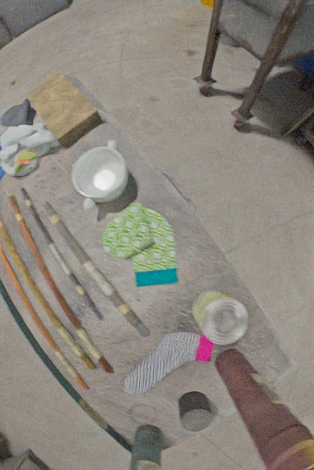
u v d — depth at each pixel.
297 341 1.185
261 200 1.259
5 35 1.329
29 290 0.435
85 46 1.394
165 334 0.427
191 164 1.280
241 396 0.256
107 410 0.411
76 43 1.403
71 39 1.412
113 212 0.447
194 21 1.416
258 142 1.292
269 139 1.294
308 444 0.124
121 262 0.439
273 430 0.162
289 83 1.343
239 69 1.351
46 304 0.423
